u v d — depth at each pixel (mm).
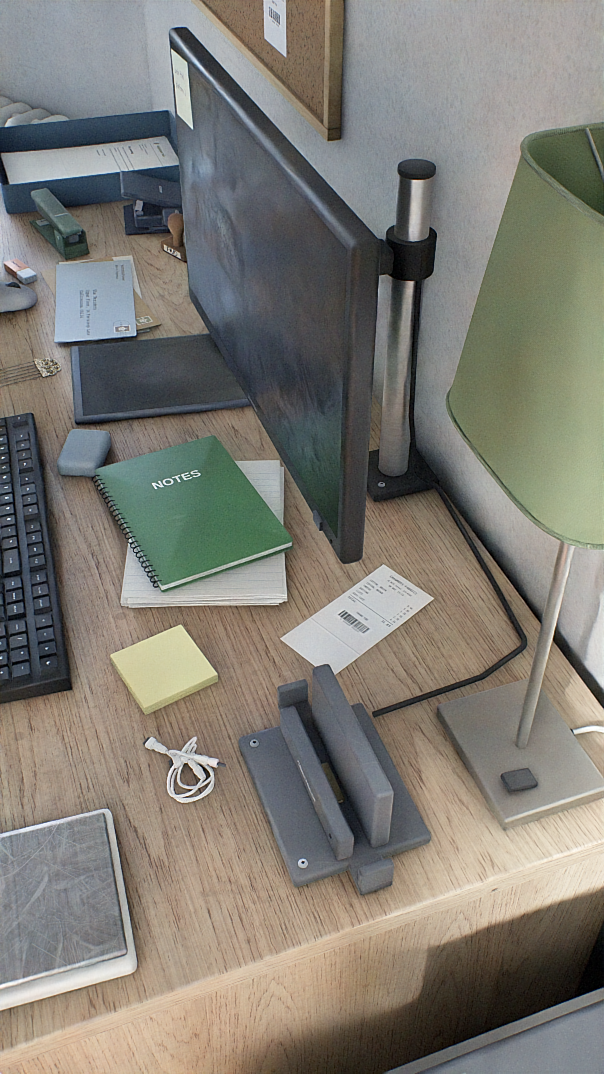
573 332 567
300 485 976
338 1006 910
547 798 872
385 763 901
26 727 943
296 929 802
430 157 1083
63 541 1128
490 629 1035
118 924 779
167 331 1451
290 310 878
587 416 576
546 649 823
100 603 1059
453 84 1003
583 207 540
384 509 1170
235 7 1531
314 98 1316
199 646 1016
